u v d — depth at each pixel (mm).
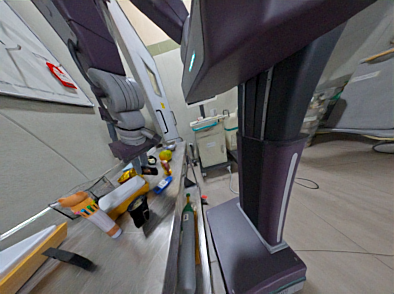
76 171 455
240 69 177
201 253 576
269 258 521
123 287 157
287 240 729
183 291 436
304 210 860
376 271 634
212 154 1400
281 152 305
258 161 400
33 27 508
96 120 588
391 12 1442
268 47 132
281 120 278
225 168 1554
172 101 1538
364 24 1443
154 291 143
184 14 331
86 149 505
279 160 319
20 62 425
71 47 157
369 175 1053
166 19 325
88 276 185
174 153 603
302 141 290
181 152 585
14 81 397
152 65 1115
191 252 516
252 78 325
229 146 1613
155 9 315
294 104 254
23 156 369
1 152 348
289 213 856
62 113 470
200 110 1468
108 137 628
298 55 223
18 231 343
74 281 188
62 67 521
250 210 600
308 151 1487
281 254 527
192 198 929
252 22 92
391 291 597
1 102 374
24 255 218
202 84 192
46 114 432
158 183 355
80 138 496
